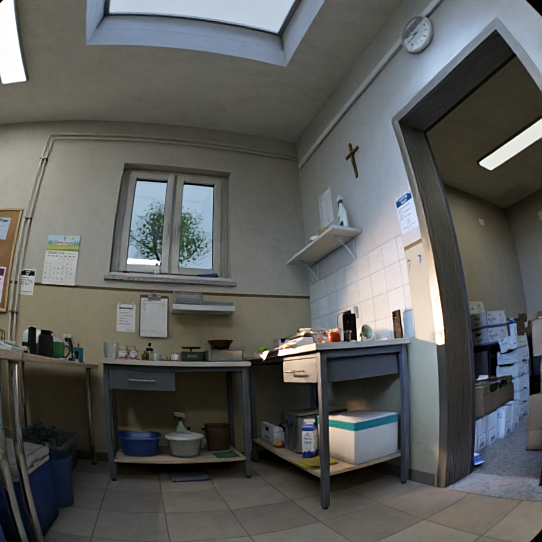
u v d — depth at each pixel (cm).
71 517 100.0
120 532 98.2
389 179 198.4
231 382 249.0
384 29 188.2
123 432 201.4
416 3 150.0
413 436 159.7
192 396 243.3
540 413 132.0
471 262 395.9
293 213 317.8
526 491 86.3
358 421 155.4
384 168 203.1
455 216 409.1
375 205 212.8
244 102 281.4
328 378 156.2
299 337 210.6
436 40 142.6
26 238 228.5
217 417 244.7
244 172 313.0
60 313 225.4
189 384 245.3
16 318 210.1
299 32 214.3
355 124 234.7
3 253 216.6
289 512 133.2
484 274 401.3
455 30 126.2
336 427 168.8
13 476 71.0
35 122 254.0
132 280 250.4
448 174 394.4
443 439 137.6
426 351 161.5
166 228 275.7
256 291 284.2
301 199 325.4
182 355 232.2
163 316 252.0
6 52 157.0
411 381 169.4
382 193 205.6
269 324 280.0
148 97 261.0
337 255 257.6
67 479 116.6
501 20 93.5
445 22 131.5
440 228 170.2
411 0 153.7
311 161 306.8
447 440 135.1
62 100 238.7
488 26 102.7
